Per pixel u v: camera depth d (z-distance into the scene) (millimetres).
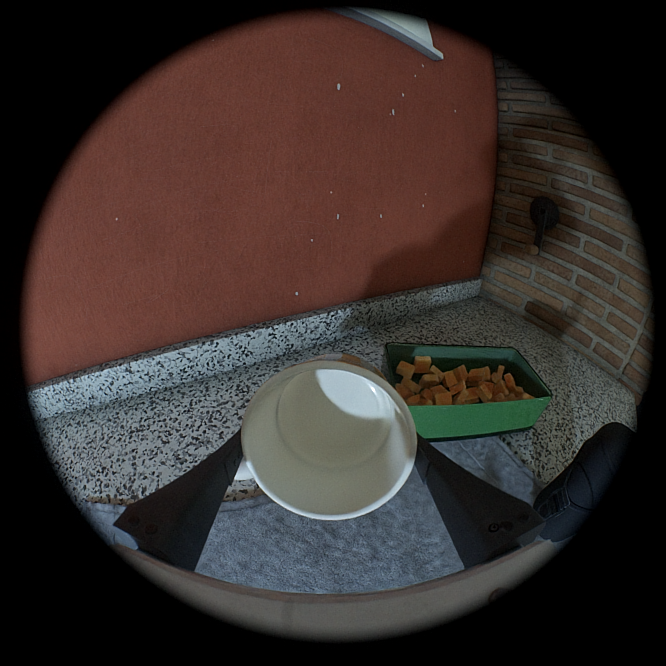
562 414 259
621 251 260
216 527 145
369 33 185
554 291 466
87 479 129
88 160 121
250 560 124
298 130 250
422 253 482
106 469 154
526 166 420
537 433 239
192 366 302
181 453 209
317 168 292
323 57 195
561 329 462
